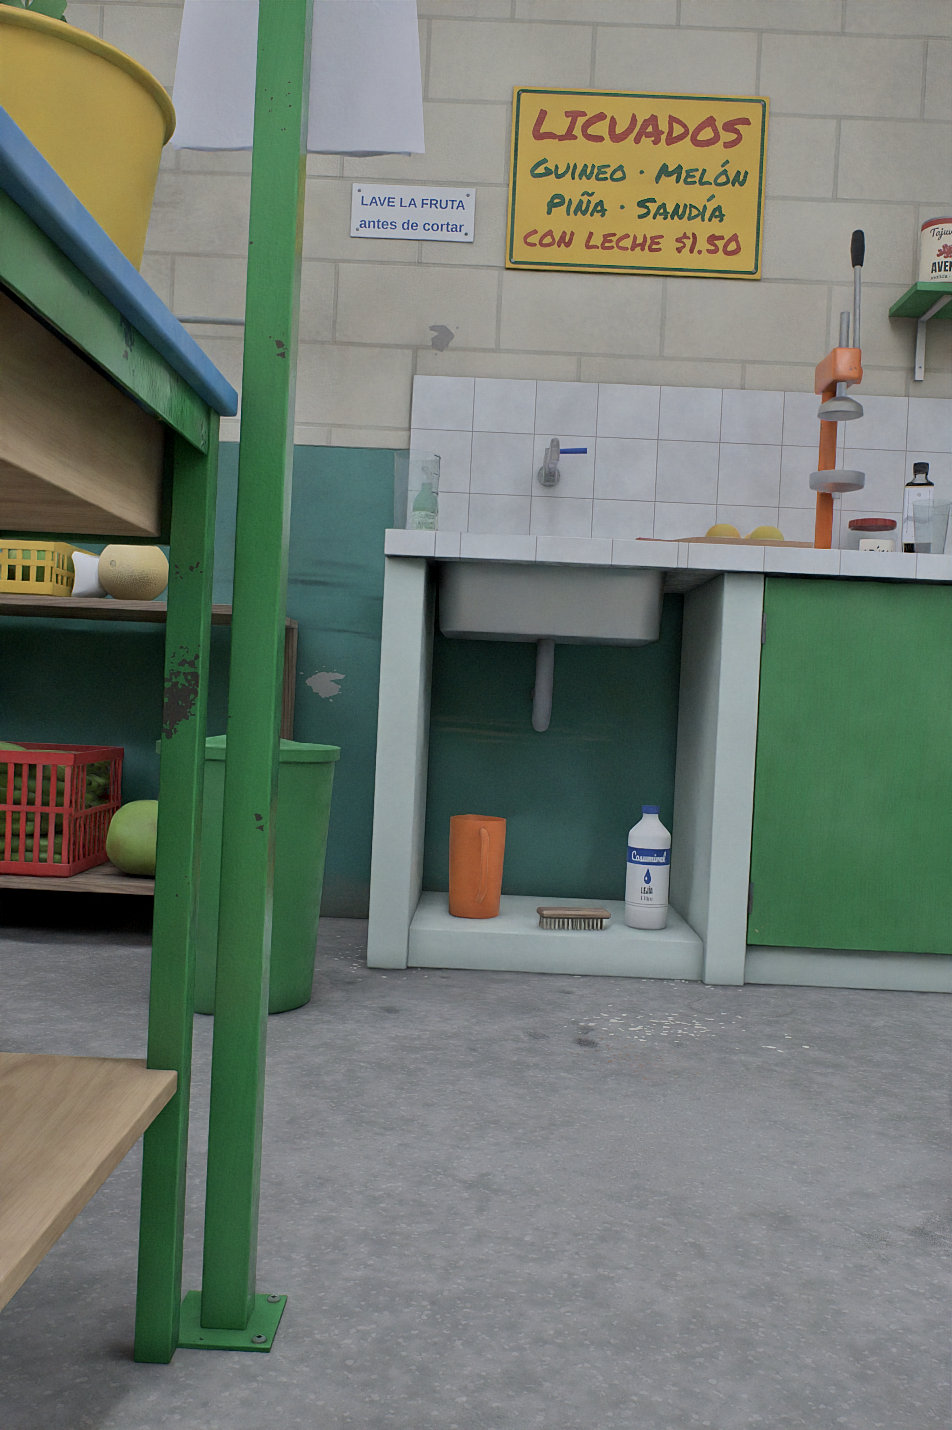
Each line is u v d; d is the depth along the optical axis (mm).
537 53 2833
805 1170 1415
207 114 1049
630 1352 999
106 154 764
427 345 2844
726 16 2828
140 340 754
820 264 2833
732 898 2342
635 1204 1296
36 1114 836
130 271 684
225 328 2848
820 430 2642
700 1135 1515
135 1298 1048
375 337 2845
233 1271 994
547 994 2209
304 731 2857
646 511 2831
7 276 549
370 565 2851
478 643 2851
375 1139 1449
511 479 2833
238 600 988
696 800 2528
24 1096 871
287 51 983
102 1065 950
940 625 2334
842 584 2335
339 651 2854
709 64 2830
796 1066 1831
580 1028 1988
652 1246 1197
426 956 2379
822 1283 1136
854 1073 1809
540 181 2828
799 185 2831
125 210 788
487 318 2842
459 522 2836
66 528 936
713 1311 1073
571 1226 1234
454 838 2520
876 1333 1048
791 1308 1085
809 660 2337
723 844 2341
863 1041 1990
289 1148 1408
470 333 2842
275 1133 1453
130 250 803
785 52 2828
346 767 2857
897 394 2835
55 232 591
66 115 740
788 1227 1256
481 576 2384
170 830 944
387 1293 1078
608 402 2829
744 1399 938
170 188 2845
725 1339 1026
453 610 2394
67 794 2418
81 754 2457
